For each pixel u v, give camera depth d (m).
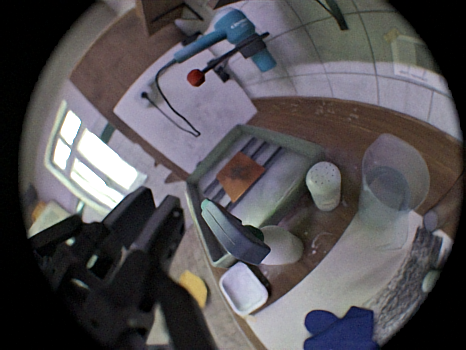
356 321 0.067
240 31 0.197
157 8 0.160
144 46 0.359
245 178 0.453
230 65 0.552
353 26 0.089
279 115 0.601
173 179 0.830
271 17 0.197
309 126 0.440
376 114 0.209
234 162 0.548
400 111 0.141
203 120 0.646
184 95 0.546
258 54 0.254
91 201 1.085
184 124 0.608
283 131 0.515
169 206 0.061
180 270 1.551
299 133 0.453
